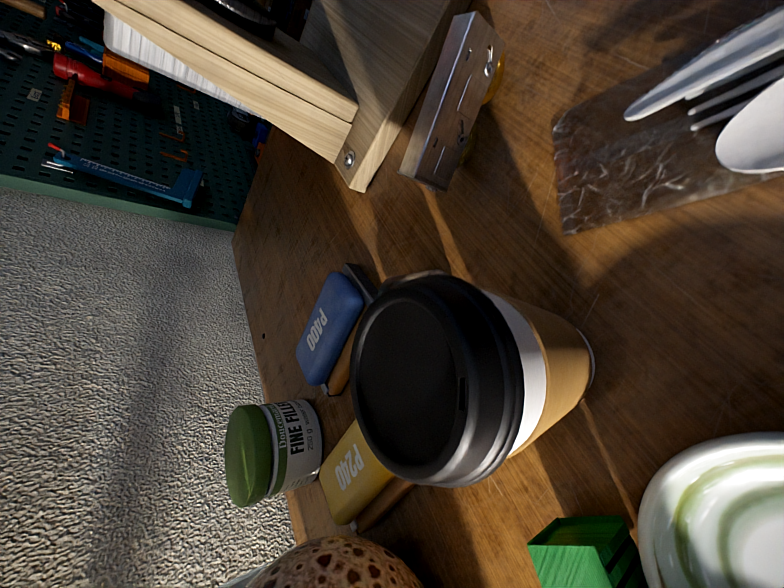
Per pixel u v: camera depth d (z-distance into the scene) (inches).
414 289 3.85
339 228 13.40
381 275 11.14
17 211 18.95
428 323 3.73
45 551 11.25
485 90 7.85
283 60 9.86
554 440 6.63
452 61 7.16
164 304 19.60
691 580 4.70
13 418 13.02
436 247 9.40
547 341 4.23
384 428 4.21
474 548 7.76
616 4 6.47
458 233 8.86
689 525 4.77
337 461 9.84
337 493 9.70
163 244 22.71
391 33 10.63
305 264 15.38
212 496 14.46
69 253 18.76
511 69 8.05
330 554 7.27
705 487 4.65
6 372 13.85
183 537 13.12
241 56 9.28
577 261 6.57
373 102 11.07
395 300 4.11
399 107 10.39
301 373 14.82
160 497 13.57
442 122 7.56
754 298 4.80
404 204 10.57
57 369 14.76
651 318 5.63
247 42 9.14
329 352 11.04
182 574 12.45
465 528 7.97
